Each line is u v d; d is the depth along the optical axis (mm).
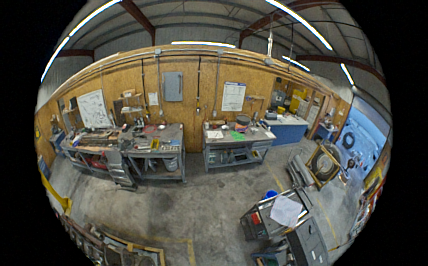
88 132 1554
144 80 1699
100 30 1506
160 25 3533
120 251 267
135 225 1086
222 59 1778
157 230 1149
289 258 345
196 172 2346
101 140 1416
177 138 1876
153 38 3837
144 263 358
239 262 778
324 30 1363
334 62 2666
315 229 436
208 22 3798
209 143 1861
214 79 1968
